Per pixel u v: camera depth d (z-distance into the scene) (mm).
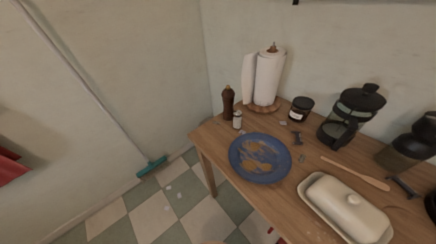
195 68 1079
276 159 509
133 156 1167
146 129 1105
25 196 848
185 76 1064
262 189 454
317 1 463
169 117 1176
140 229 1106
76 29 622
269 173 473
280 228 383
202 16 895
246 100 704
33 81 627
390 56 406
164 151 1353
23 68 592
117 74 800
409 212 373
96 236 1111
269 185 459
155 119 1106
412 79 397
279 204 420
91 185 1076
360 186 426
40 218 975
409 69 392
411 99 417
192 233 1050
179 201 1209
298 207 410
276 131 599
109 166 1082
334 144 463
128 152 1118
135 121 1015
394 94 438
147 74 896
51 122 739
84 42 657
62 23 591
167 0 759
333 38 479
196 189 1259
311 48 541
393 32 382
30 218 934
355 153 495
